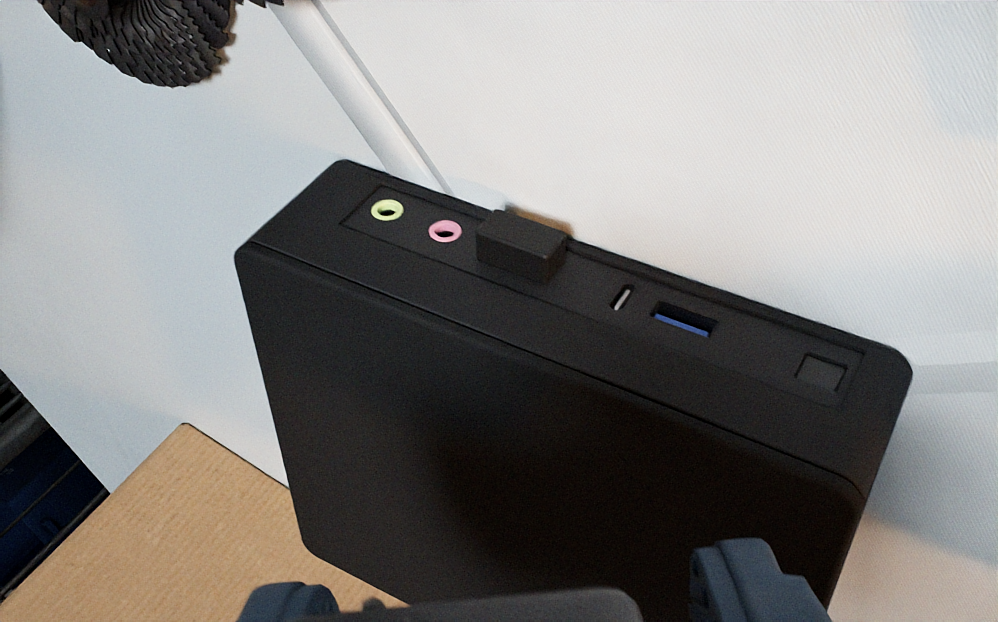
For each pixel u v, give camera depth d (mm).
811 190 190
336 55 228
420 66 218
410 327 210
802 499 183
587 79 199
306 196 236
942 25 161
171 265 319
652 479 201
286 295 226
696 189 202
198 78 249
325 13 223
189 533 354
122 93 277
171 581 343
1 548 2970
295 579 351
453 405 220
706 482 193
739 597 138
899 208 184
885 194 183
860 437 185
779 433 186
